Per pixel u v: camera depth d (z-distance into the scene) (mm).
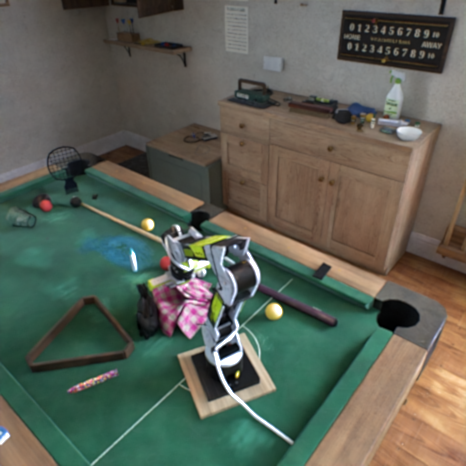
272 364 1119
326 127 2330
